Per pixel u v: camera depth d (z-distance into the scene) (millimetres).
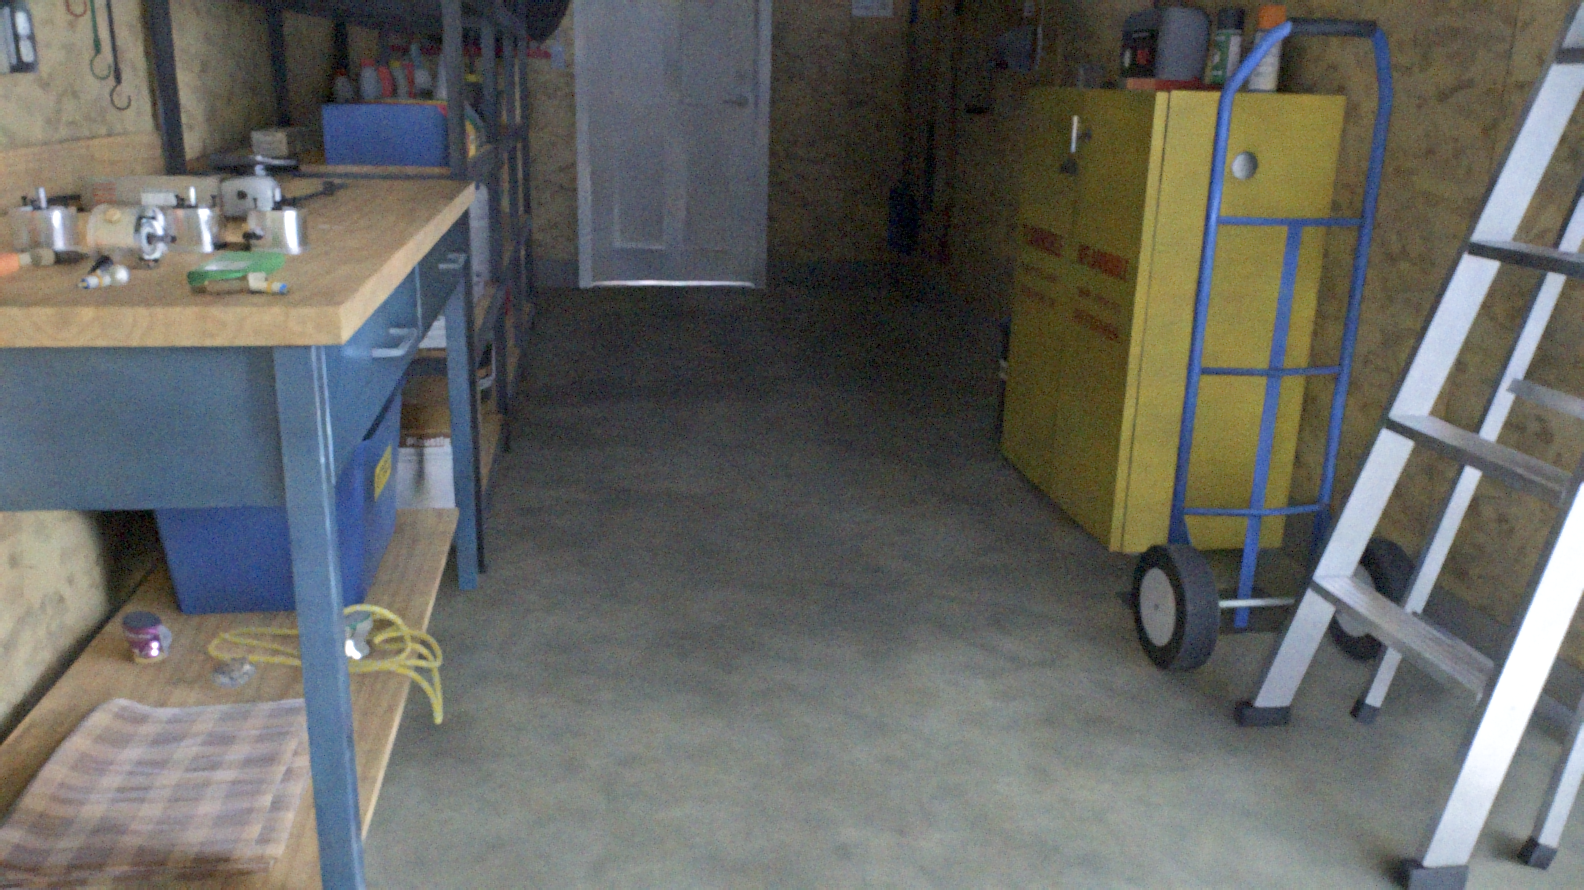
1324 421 2991
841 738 2228
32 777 1677
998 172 5339
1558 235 2061
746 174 6948
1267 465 2589
